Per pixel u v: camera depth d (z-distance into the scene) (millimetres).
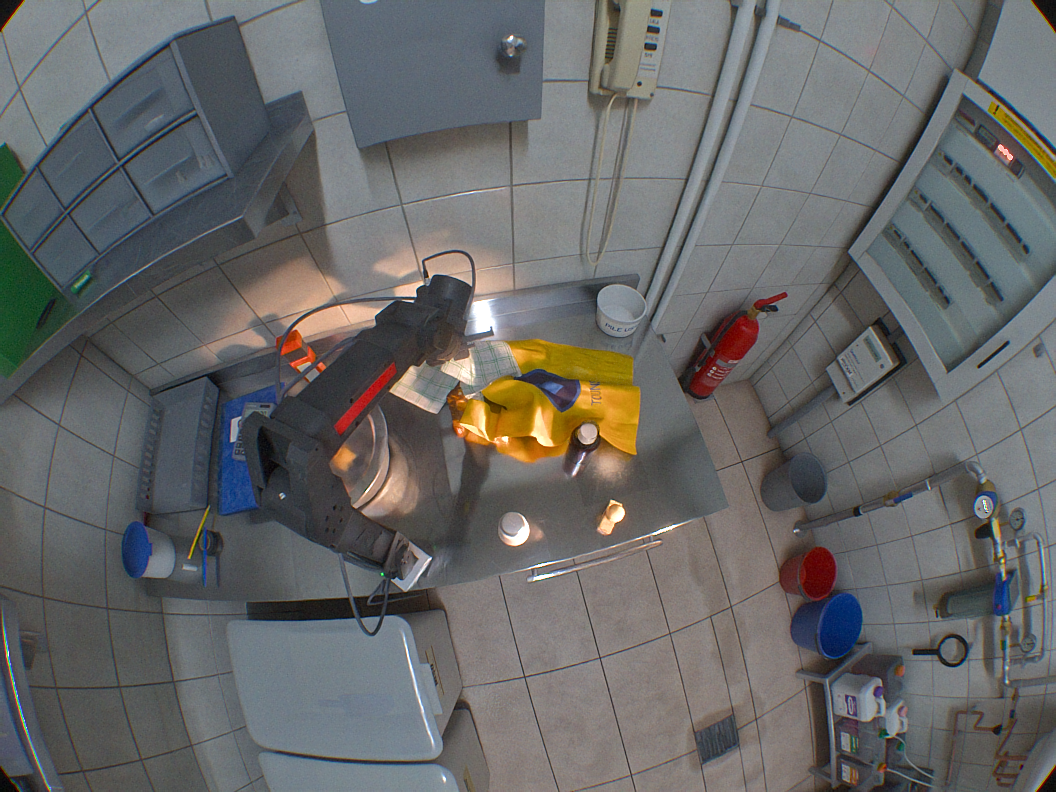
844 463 1196
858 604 1010
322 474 270
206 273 527
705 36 348
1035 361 301
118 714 220
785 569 1297
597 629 1276
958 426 626
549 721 1090
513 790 922
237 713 609
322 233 567
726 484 1548
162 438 707
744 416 1708
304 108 347
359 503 634
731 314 1095
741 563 1375
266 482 283
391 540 489
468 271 764
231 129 252
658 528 656
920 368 770
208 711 506
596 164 581
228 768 423
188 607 648
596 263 783
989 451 495
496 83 355
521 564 627
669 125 516
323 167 456
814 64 356
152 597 528
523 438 739
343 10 212
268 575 587
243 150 287
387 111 354
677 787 887
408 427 747
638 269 872
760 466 1584
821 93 415
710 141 519
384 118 361
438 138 477
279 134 327
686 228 766
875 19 201
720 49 368
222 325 657
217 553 593
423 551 633
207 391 773
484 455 722
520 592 1348
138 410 658
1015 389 387
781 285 1054
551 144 530
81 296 214
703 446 732
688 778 905
